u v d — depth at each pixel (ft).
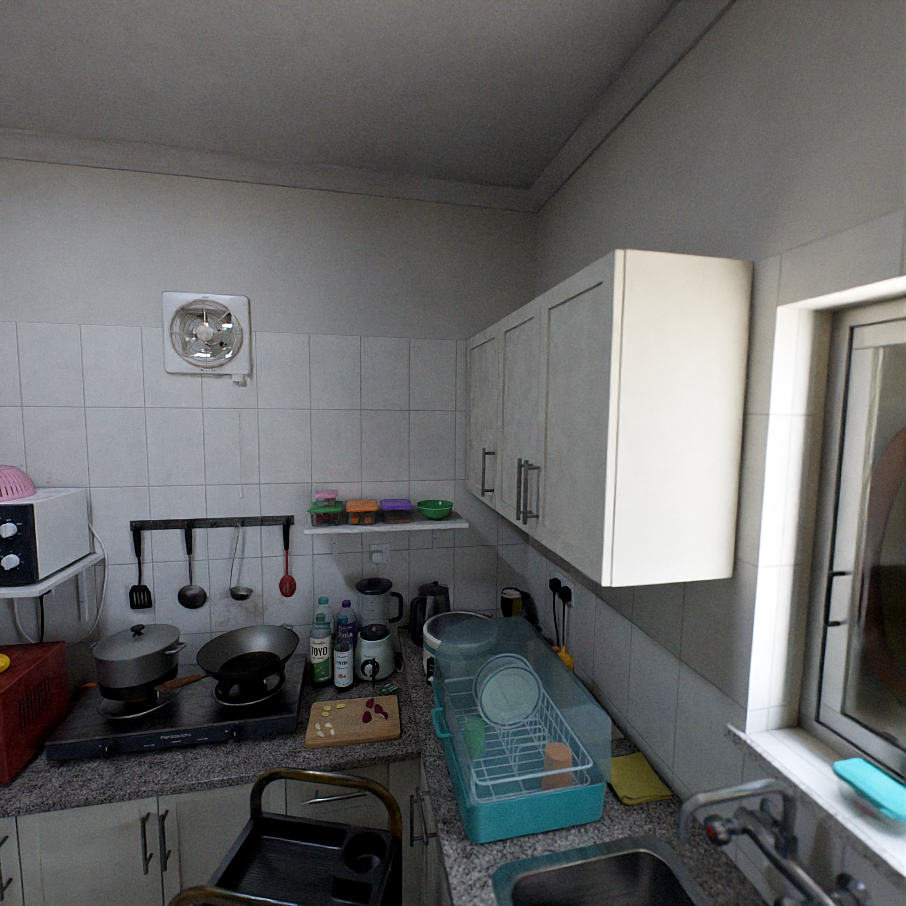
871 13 2.262
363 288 6.052
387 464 6.325
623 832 3.359
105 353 5.502
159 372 5.641
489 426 5.440
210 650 5.335
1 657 4.328
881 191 2.234
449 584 6.668
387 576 6.467
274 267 5.805
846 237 2.398
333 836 3.690
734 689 3.139
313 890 3.350
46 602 5.608
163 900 4.381
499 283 6.423
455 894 2.913
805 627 3.071
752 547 2.991
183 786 4.233
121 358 5.542
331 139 5.114
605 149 4.689
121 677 4.674
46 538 4.750
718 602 3.276
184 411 5.739
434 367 6.340
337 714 5.133
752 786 2.449
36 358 5.359
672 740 3.762
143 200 5.441
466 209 6.237
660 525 2.975
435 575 6.612
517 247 6.430
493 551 6.763
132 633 5.048
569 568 5.564
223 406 5.827
